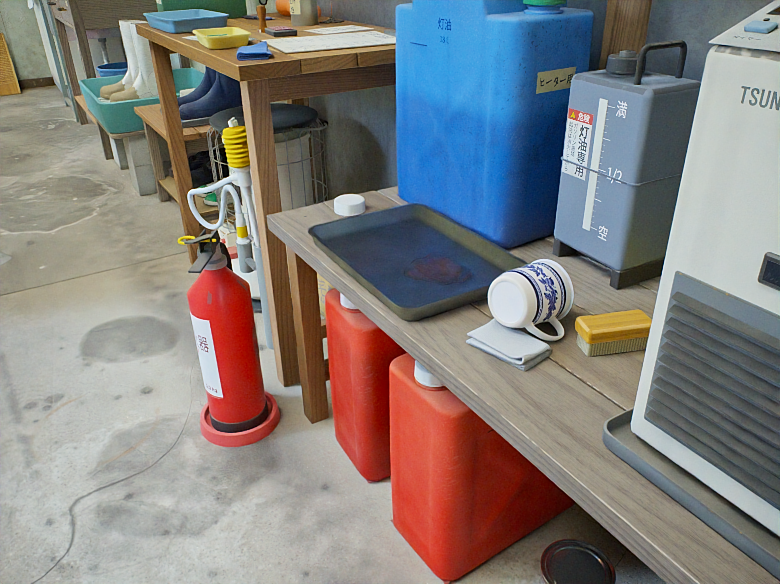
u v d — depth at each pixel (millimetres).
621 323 824
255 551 1181
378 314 953
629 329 819
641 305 945
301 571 1141
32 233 2523
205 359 1360
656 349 621
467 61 1046
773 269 494
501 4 996
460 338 879
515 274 842
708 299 553
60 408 1561
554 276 857
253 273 1904
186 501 1291
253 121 1294
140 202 2799
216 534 1217
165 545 1198
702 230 544
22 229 2561
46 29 4253
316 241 1133
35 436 1473
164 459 1397
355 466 1347
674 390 607
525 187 1074
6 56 4903
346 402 1294
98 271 2214
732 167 506
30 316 1954
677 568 558
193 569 1150
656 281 1009
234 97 2392
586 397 761
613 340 823
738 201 509
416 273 1041
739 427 558
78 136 3799
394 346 1183
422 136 1212
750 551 555
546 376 799
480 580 1117
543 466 691
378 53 1337
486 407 759
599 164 949
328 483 1324
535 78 991
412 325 911
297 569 1145
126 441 1451
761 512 567
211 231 2212
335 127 2117
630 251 958
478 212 1130
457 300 937
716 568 553
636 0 1034
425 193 1254
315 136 2276
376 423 1243
